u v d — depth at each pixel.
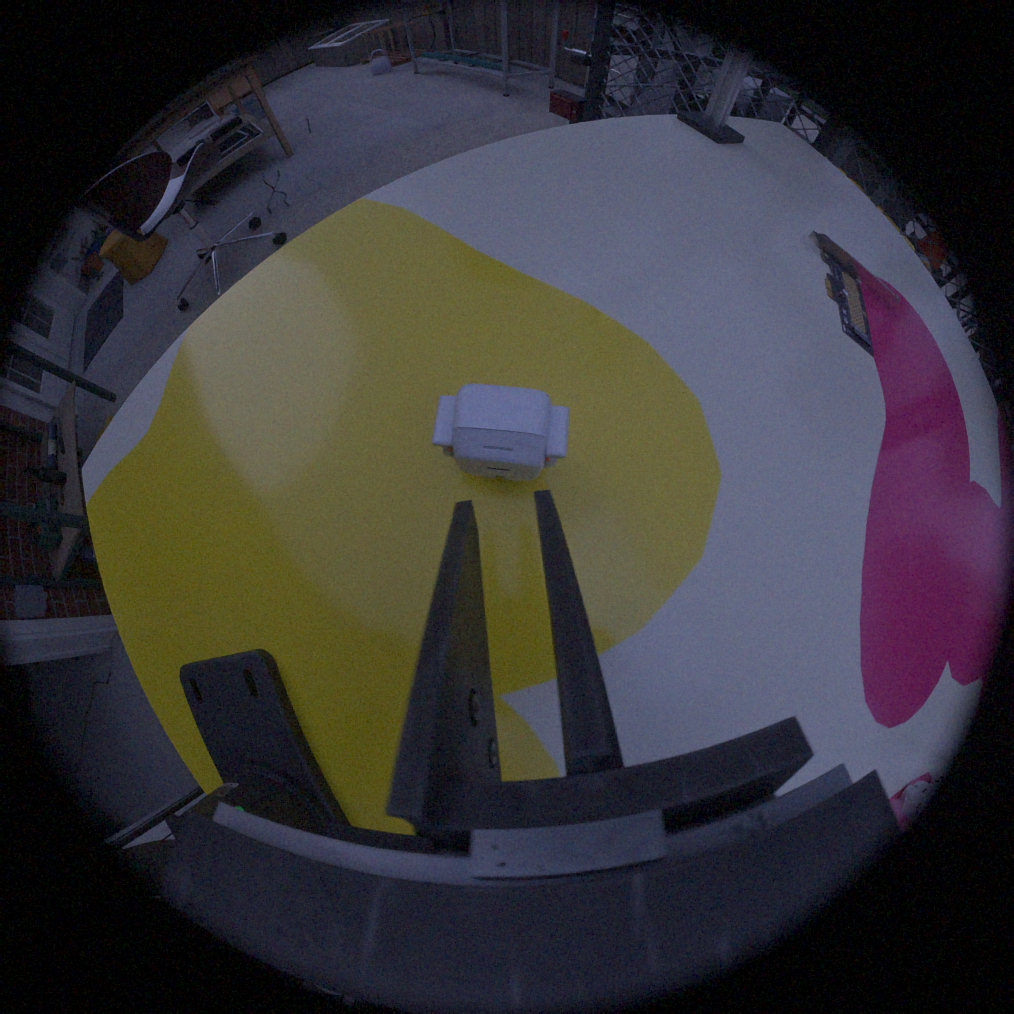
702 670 0.149
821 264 0.180
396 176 1.232
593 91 0.523
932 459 0.156
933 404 0.162
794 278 0.177
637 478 0.162
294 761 0.138
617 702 0.149
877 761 0.127
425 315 0.176
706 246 0.180
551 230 0.183
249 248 1.213
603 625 0.154
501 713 0.150
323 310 0.180
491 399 0.118
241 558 0.162
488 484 0.163
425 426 0.168
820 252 0.182
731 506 0.158
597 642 0.153
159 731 0.932
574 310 0.174
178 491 0.169
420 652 0.055
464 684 0.063
